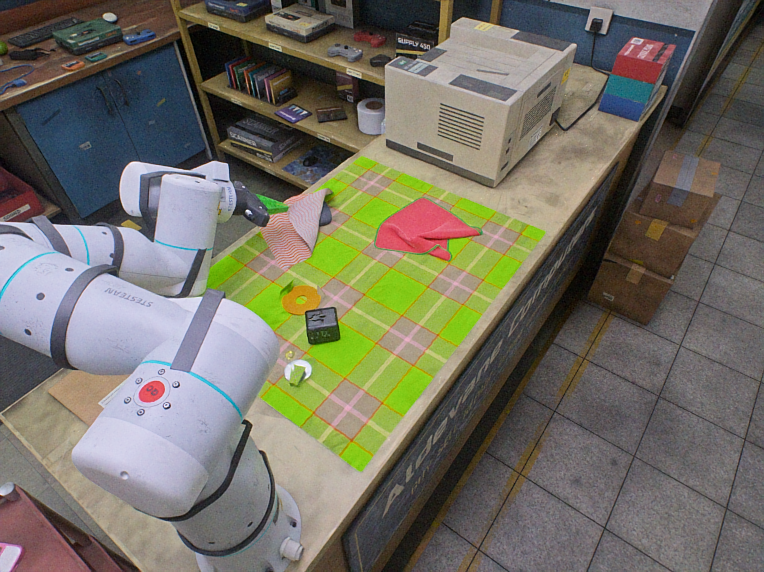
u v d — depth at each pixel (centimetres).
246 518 59.9
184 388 46.7
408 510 135.6
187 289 89.3
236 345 51.1
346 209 130.4
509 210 129.3
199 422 46.2
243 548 64.4
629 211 195.1
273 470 84.1
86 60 232.9
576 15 176.8
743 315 221.9
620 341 213.3
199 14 240.5
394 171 141.5
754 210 270.0
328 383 95.2
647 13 164.0
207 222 88.4
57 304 50.0
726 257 246.4
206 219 88.0
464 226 124.7
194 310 53.0
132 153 266.6
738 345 211.2
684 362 205.8
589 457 179.4
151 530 78.1
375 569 138.5
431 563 157.1
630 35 170.7
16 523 93.6
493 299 108.8
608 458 179.1
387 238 122.4
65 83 223.5
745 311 223.4
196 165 306.3
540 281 148.2
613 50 176.5
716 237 256.1
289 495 80.6
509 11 189.7
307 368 97.0
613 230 223.3
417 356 99.0
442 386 94.6
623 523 164.4
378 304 108.3
